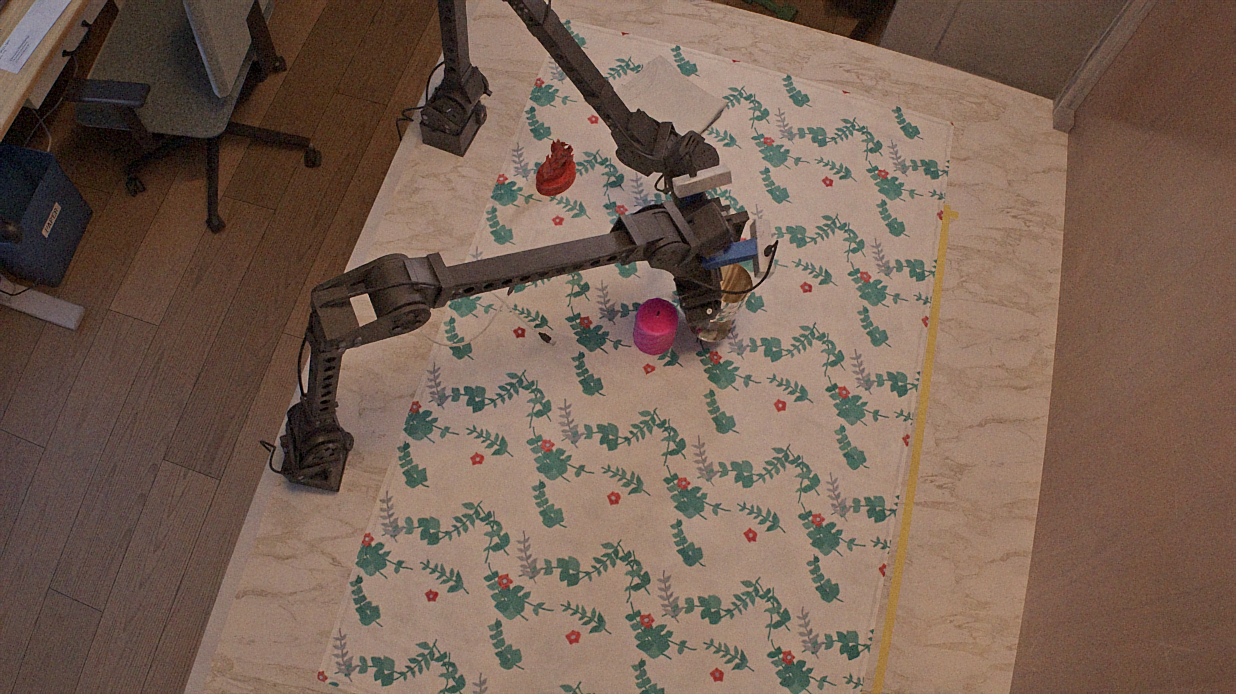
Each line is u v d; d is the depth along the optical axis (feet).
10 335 8.138
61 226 8.132
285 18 9.616
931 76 6.401
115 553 7.459
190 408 7.977
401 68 9.409
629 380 5.452
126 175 8.567
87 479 7.681
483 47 6.305
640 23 6.440
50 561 7.388
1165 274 4.407
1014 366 5.602
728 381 5.478
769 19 6.511
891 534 5.183
